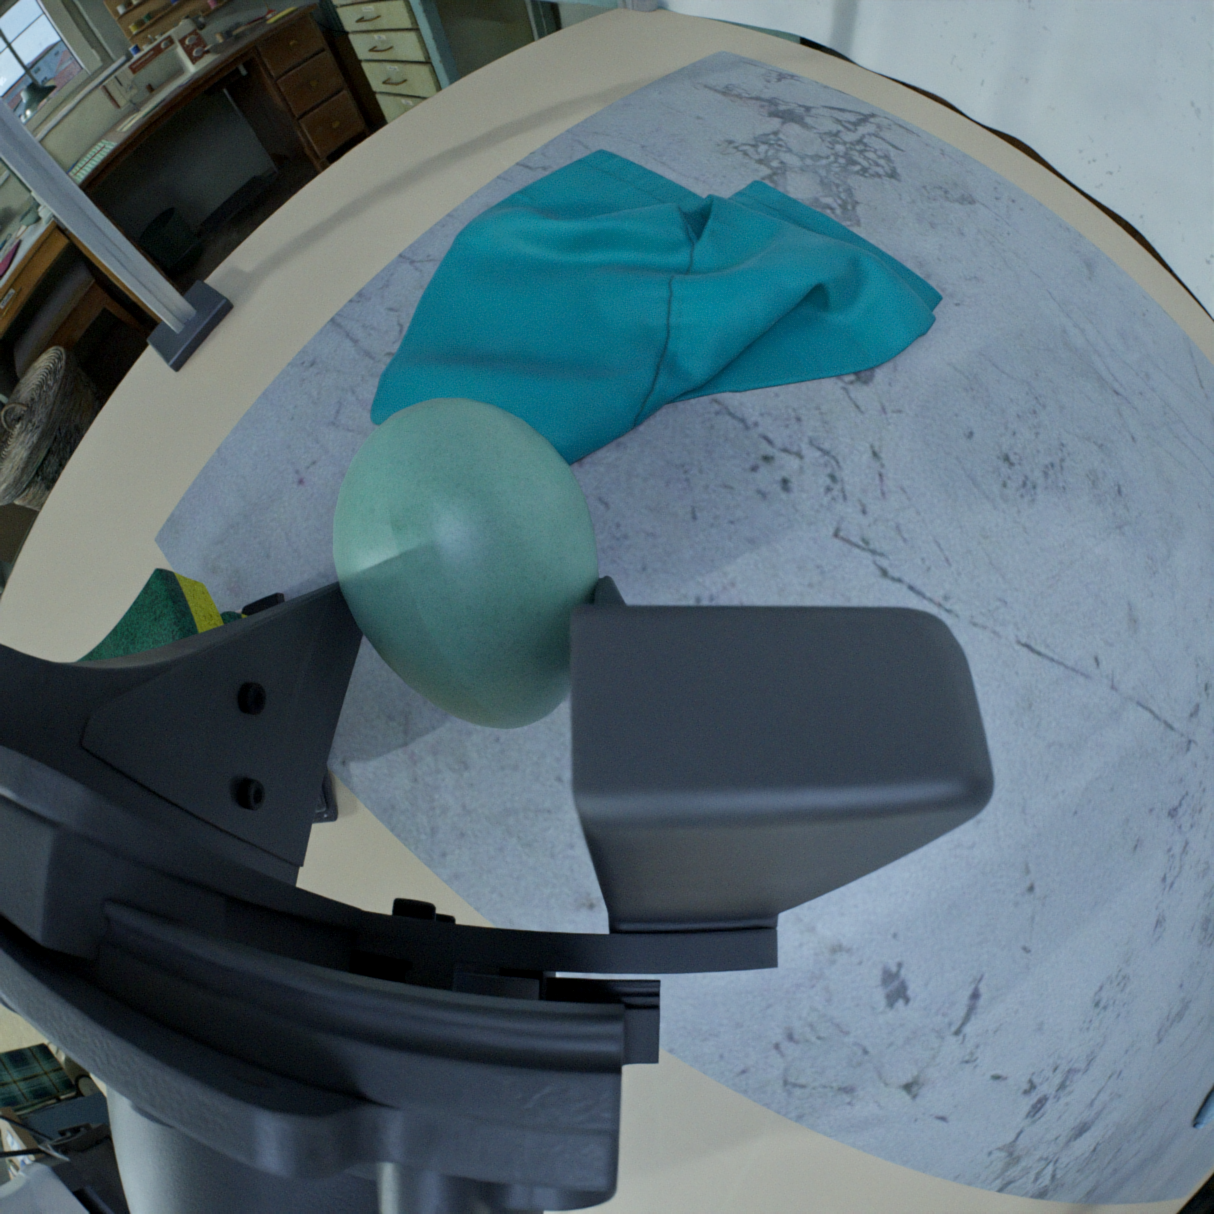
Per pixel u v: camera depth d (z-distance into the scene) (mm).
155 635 162
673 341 252
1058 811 202
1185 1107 112
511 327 273
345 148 1629
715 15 355
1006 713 215
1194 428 227
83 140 849
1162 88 103
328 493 268
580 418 242
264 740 102
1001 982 188
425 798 234
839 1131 180
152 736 70
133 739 66
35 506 1061
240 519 272
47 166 124
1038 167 286
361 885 231
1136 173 215
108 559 284
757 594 237
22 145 94
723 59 329
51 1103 664
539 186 297
